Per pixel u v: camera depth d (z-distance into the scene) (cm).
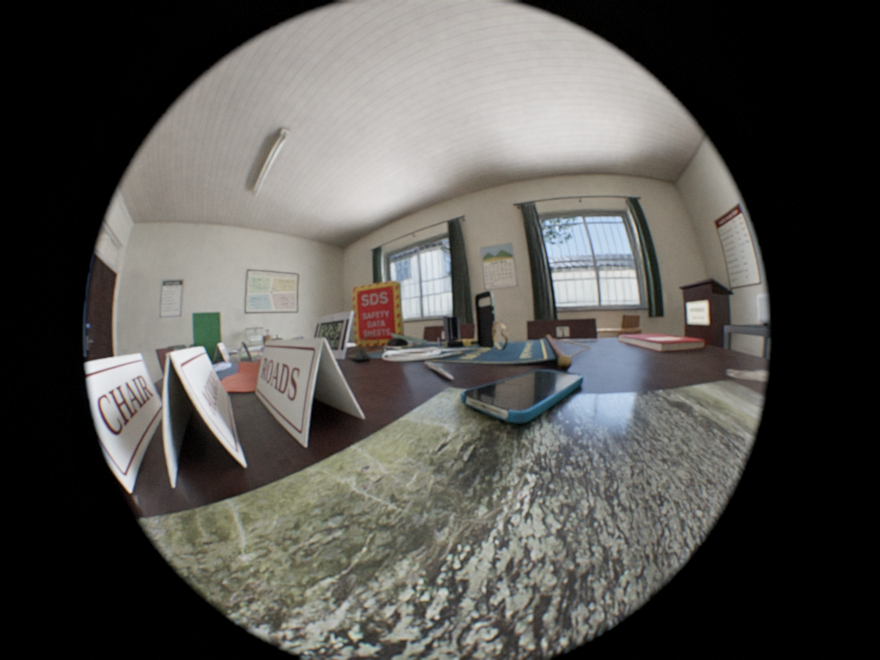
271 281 285.2
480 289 265.5
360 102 83.0
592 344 45.0
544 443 9.2
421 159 181.5
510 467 7.9
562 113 72.6
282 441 10.4
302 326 348.7
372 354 60.2
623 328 117.7
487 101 86.2
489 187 236.9
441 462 9.2
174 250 101.8
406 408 17.9
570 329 84.2
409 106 97.4
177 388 5.0
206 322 47.9
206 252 161.8
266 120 59.4
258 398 18.2
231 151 67.6
